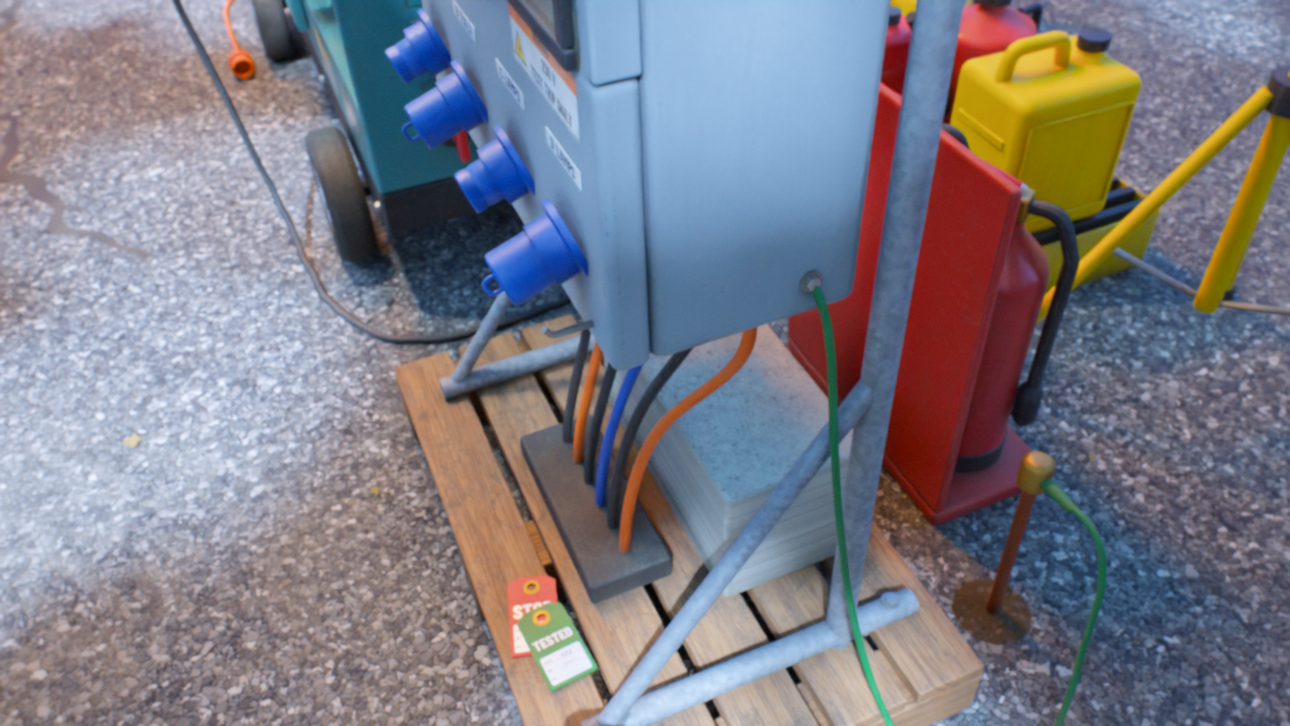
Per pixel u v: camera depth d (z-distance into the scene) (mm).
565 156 787
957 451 1364
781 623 1257
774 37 709
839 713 1169
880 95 1272
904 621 1252
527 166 919
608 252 770
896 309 884
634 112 702
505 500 1418
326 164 1822
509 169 910
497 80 931
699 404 1275
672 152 734
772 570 1283
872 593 1283
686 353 1130
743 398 1279
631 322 819
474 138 1114
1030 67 1649
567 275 835
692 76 702
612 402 1521
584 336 1334
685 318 840
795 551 1278
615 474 1271
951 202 1200
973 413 1424
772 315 879
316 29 1910
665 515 1387
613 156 716
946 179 1196
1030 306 1308
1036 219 1723
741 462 1202
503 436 1508
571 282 892
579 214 802
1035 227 1738
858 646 1121
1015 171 1642
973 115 1685
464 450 1491
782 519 1223
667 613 1295
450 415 1545
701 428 1244
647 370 1325
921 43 731
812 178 802
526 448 1438
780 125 757
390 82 1591
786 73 731
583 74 699
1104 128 1649
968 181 1160
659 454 1362
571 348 1603
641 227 766
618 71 677
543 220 828
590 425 1464
